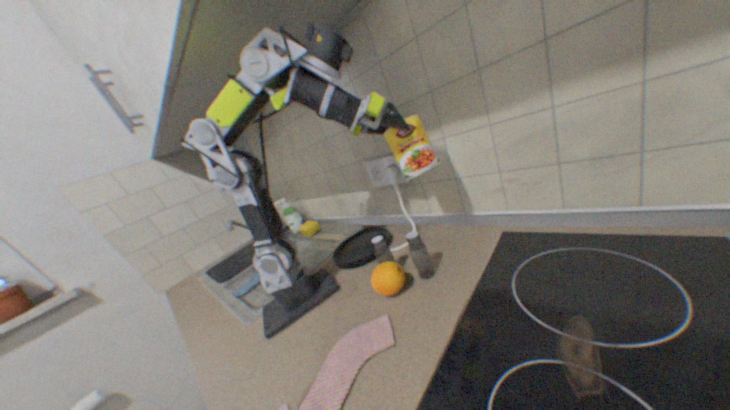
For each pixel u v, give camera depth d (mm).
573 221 450
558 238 431
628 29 304
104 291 949
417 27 445
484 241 514
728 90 285
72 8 592
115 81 719
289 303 528
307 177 960
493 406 251
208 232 1199
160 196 1074
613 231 404
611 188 397
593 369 247
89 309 921
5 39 810
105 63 676
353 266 615
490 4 369
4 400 792
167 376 1077
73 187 901
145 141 920
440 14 414
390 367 338
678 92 307
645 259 333
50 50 873
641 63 312
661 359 234
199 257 1170
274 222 502
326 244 852
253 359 460
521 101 409
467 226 593
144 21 395
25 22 838
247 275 876
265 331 503
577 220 445
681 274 297
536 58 370
